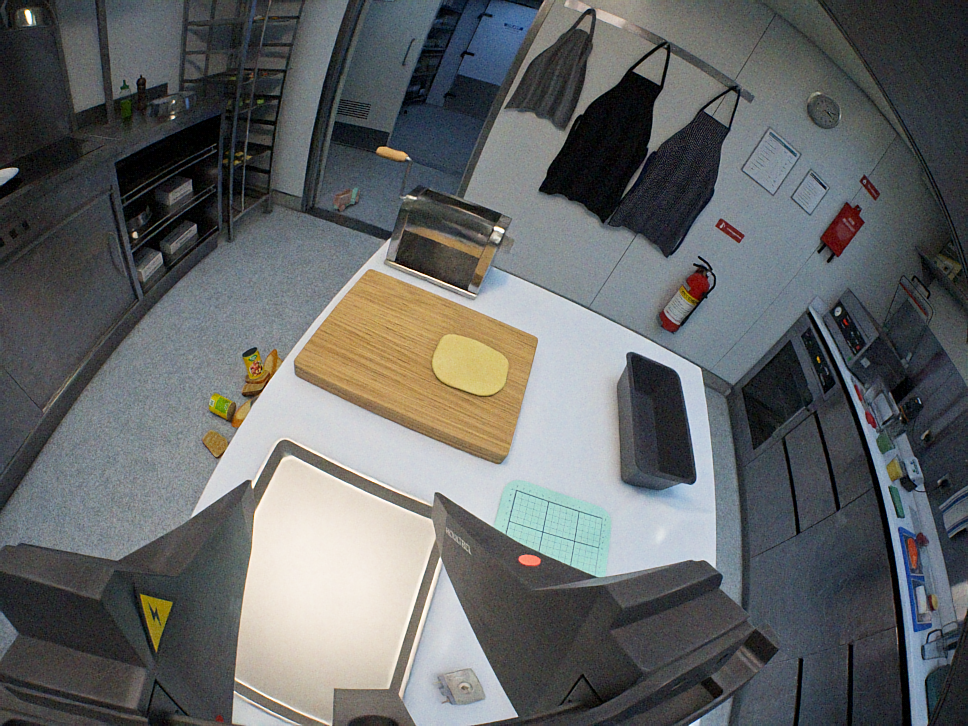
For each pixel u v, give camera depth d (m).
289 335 1.544
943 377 1.132
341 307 0.608
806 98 1.031
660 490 0.648
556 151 1.639
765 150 1.324
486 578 0.088
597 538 0.557
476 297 0.788
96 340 0.900
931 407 1.188
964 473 0.856
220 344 1.361
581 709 0.053
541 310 0.837
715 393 2.462
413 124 3.708
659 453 0.706
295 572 0.374
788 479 1.607
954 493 0.882
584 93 1.387
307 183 1.921
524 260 2.125
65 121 0.465
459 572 0.101
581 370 0.769
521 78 1.380
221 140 1.172
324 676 0.305
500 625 0.082
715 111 1.280
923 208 1.077
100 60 0.454
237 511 0.079
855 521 1.072
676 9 0.938
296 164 1.827
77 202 0.540
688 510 0.654
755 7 0.791
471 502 0.529
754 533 1.676
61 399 0.730
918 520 1.022
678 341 2.285
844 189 1.275
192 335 1.313
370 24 1.930
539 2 3.140
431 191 0.705
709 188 1.544
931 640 0.567
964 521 0.752
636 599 0.054
